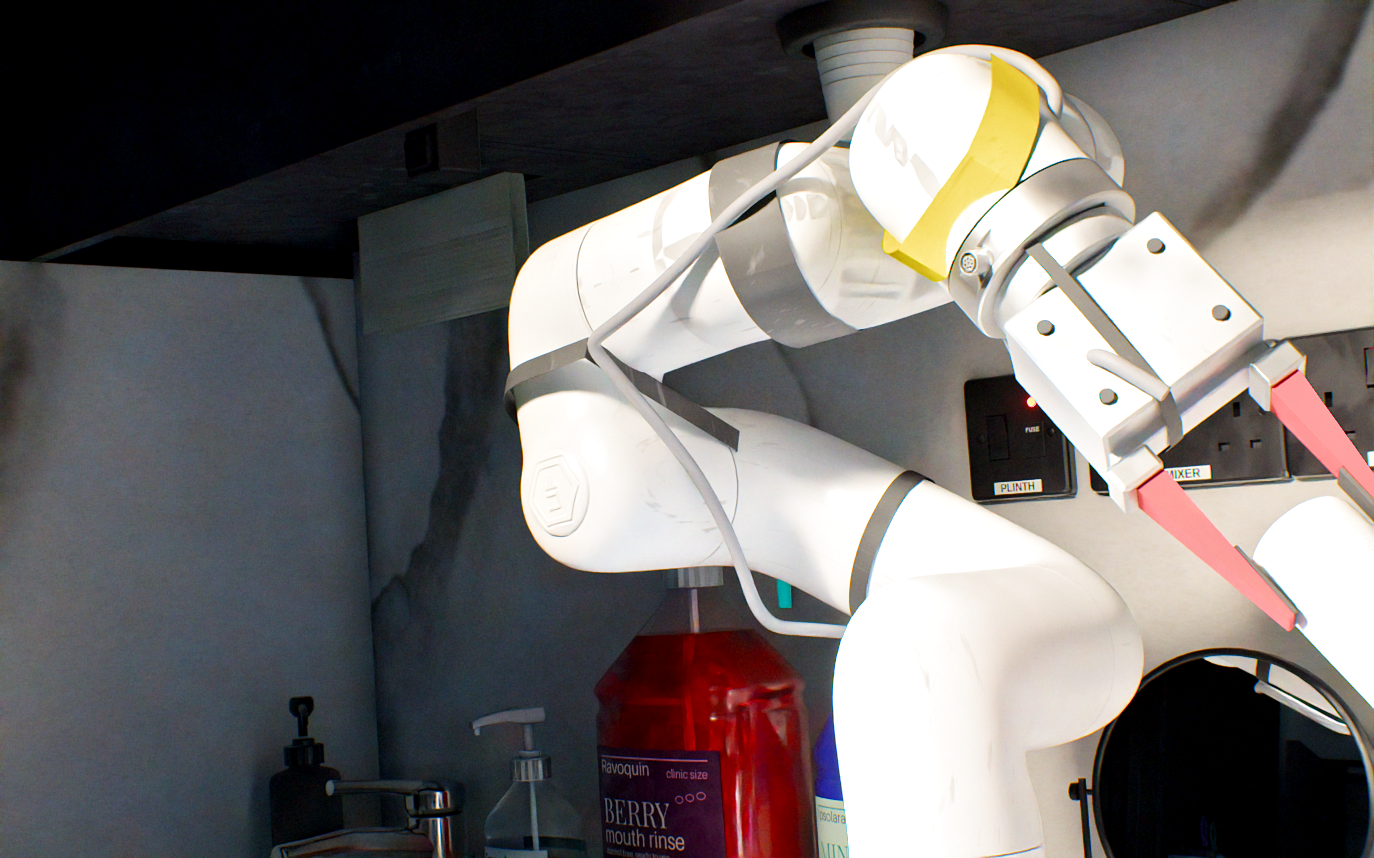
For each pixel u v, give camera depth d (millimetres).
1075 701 810
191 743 1801
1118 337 711
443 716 1851
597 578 1678
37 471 1725
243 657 1845
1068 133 781
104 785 1740
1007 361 1343
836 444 968
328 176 1566
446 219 1676
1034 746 815
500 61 1203
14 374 1719
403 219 1726
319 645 1903
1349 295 1153
